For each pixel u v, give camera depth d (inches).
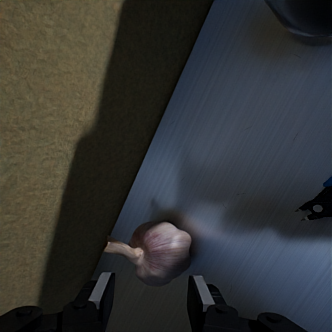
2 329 3.79
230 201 8.82
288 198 7.83
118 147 9.92
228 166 8.90
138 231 9.28
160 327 10.18
